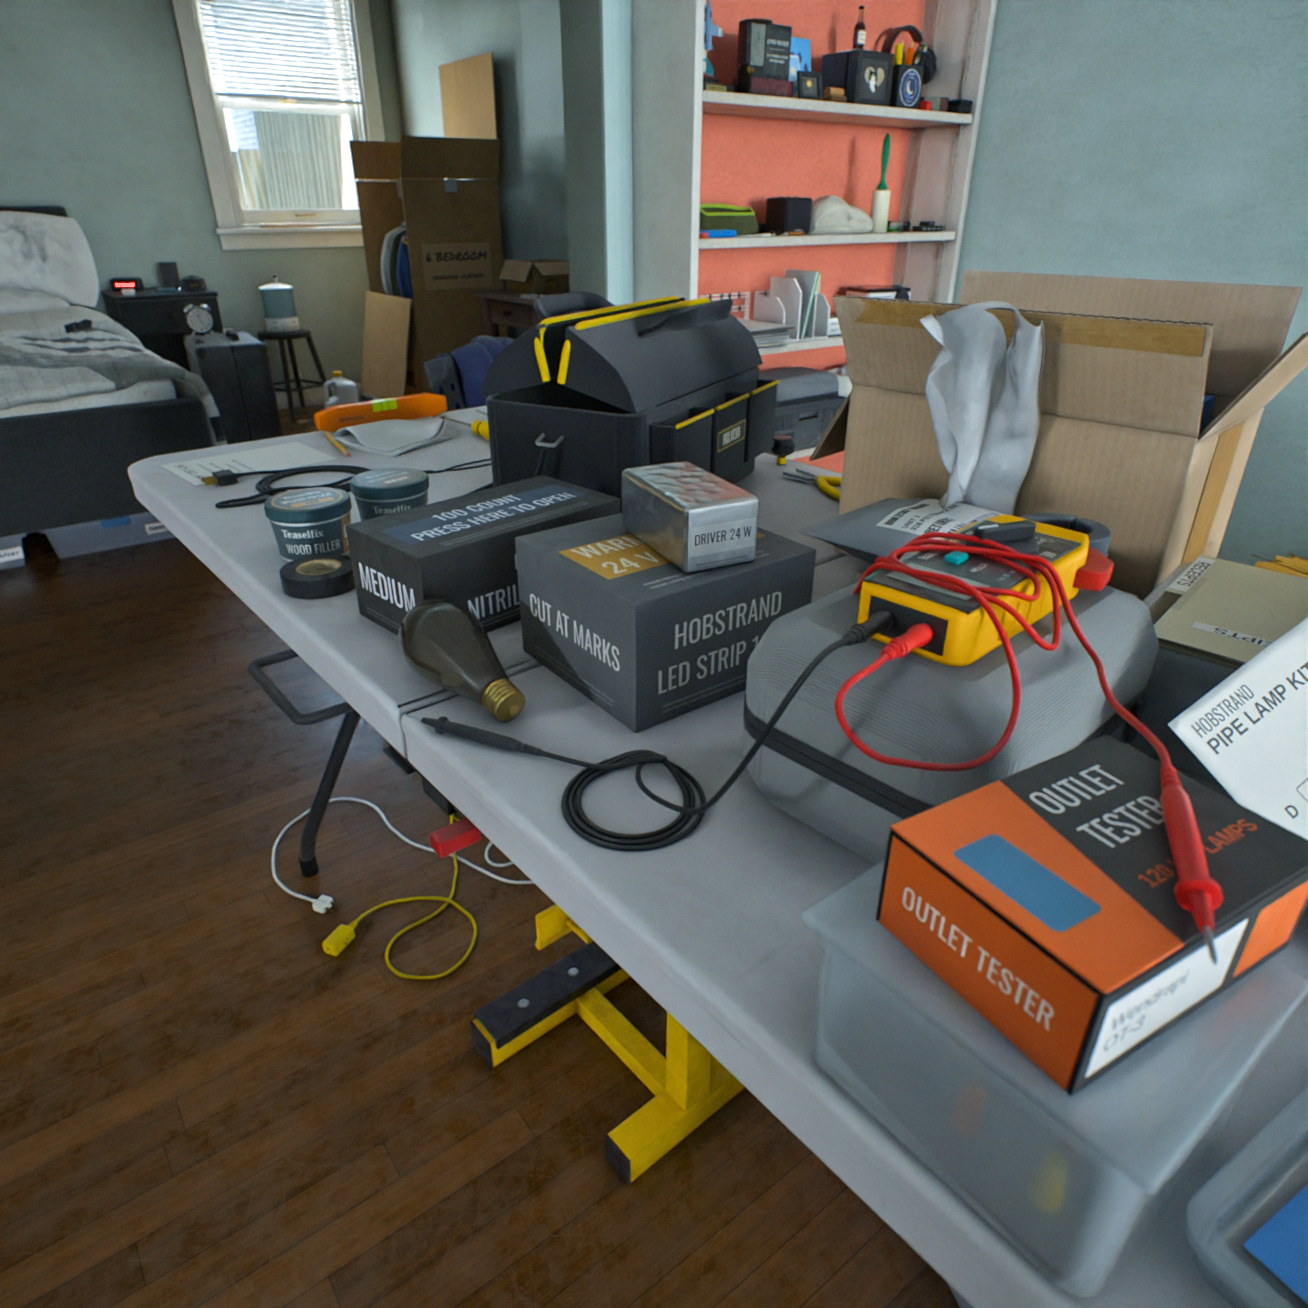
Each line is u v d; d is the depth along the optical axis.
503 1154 1.107
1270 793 0.441
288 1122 1.145
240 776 1.836
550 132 3.892
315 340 5.100
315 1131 1.134
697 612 0.607
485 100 4.124
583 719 0.632
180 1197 1.059
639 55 1.920
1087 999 0.258
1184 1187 0.332
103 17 4.036
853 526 0.740
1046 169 2.267
